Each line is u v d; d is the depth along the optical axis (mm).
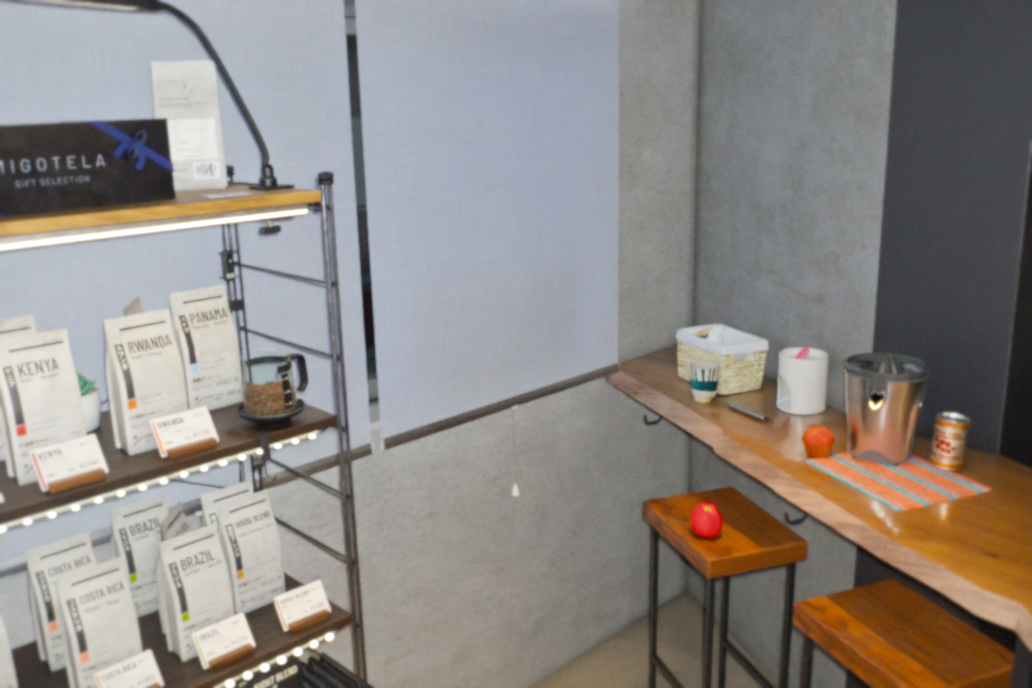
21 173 1303
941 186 2133
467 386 2414
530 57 2379
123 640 1521
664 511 2435
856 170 2317
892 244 2241
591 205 2636
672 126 2951
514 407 2540
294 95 1931
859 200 2318
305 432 1613
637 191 2881
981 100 2035
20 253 1611
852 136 2318
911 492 1946
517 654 2844
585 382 2736
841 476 2036
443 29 2172
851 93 2305
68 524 1747
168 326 1520
